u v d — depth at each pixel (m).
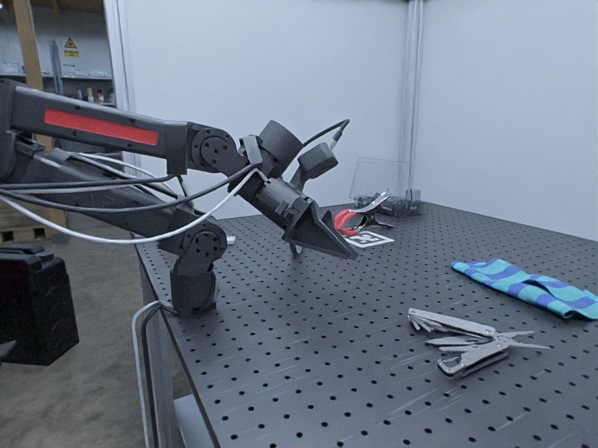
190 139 0.508
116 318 2.098
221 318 0.545
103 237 3.573
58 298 1.720
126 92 0.896
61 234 3.401
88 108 0.459
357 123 1.252
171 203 0.465
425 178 1.317
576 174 0.906
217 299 0.603
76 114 0.457
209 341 0.488
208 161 0.507
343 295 0.615
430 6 1.214
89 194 0.479
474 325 0.495
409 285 0.652
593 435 0.340
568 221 0.934
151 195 0.547
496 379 0.414
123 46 0.866
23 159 0.451
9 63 5.303
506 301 0.593
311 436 0.340
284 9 1.061
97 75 5.624
